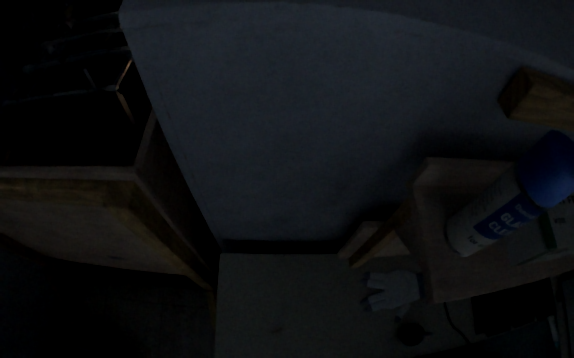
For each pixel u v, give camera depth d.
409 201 0.361
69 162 0.798
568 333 0.526
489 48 0.224
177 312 1.255
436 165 0.313
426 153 0.390
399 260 0.680
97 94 0.581
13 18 0.578
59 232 0.646
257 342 0.575
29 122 0.729
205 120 0.333
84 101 0.644
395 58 0.252
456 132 0.345
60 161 0.799
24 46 0.663
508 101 0.261
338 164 0.418
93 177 0.383
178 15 0.213
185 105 0.310
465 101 0.293
